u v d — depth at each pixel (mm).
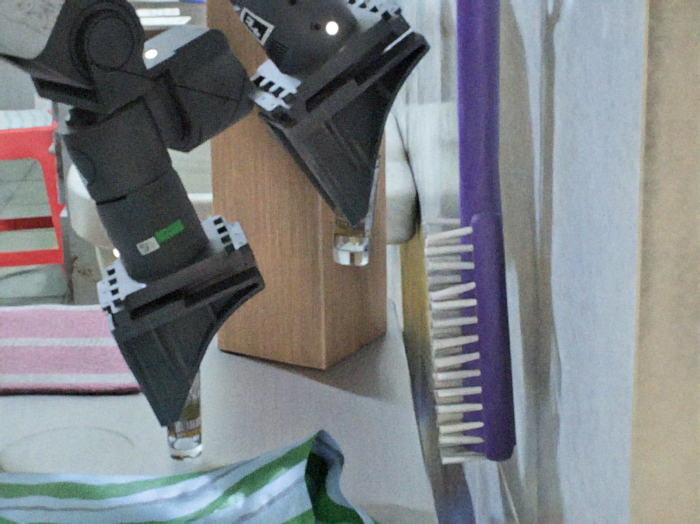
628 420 512
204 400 1142
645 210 485
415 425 1087
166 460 1041
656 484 512
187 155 1791
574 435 619
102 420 1110
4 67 5346
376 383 1165
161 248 970
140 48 932
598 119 547
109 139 943
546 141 667
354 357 1219
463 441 720
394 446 1054
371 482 1000
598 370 563
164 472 1023
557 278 649
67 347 1247
